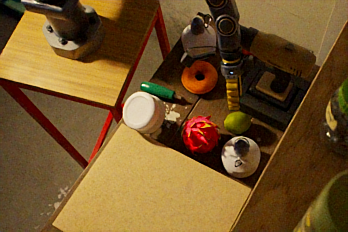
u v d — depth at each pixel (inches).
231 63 32.93
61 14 39.06
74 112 83.53
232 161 39.58
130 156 39.84
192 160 39.63
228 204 37.99
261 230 20.98
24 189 77.58
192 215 37.64
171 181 38.87
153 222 37.43
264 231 20.96
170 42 89.12
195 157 42.45
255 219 21.19
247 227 21.04
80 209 37.94
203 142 39.95
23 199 76.86
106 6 47.86
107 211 37.85
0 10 93.35
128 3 47.99
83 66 44.84
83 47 43.98
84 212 37.84
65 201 40.81
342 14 57.09
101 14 47.43
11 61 45.16
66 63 45.00
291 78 43.51
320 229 14.40
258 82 42.07
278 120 41.72
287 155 22.49
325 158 22.40
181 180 38.89
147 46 89.34
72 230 37.23
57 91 43.73
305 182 21.91
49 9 38.91
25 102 50.37
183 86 45.55
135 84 85.83
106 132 76.35
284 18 64.39
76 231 37.19
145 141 40.42
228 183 38.74
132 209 37.90
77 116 83.19
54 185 77.82
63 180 78.17
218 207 37.89
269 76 42.16
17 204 76.51
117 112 44.39
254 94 42.65
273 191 21.74
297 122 23.22
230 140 40.85
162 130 43.58
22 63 45.05
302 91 42.92
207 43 44.88
